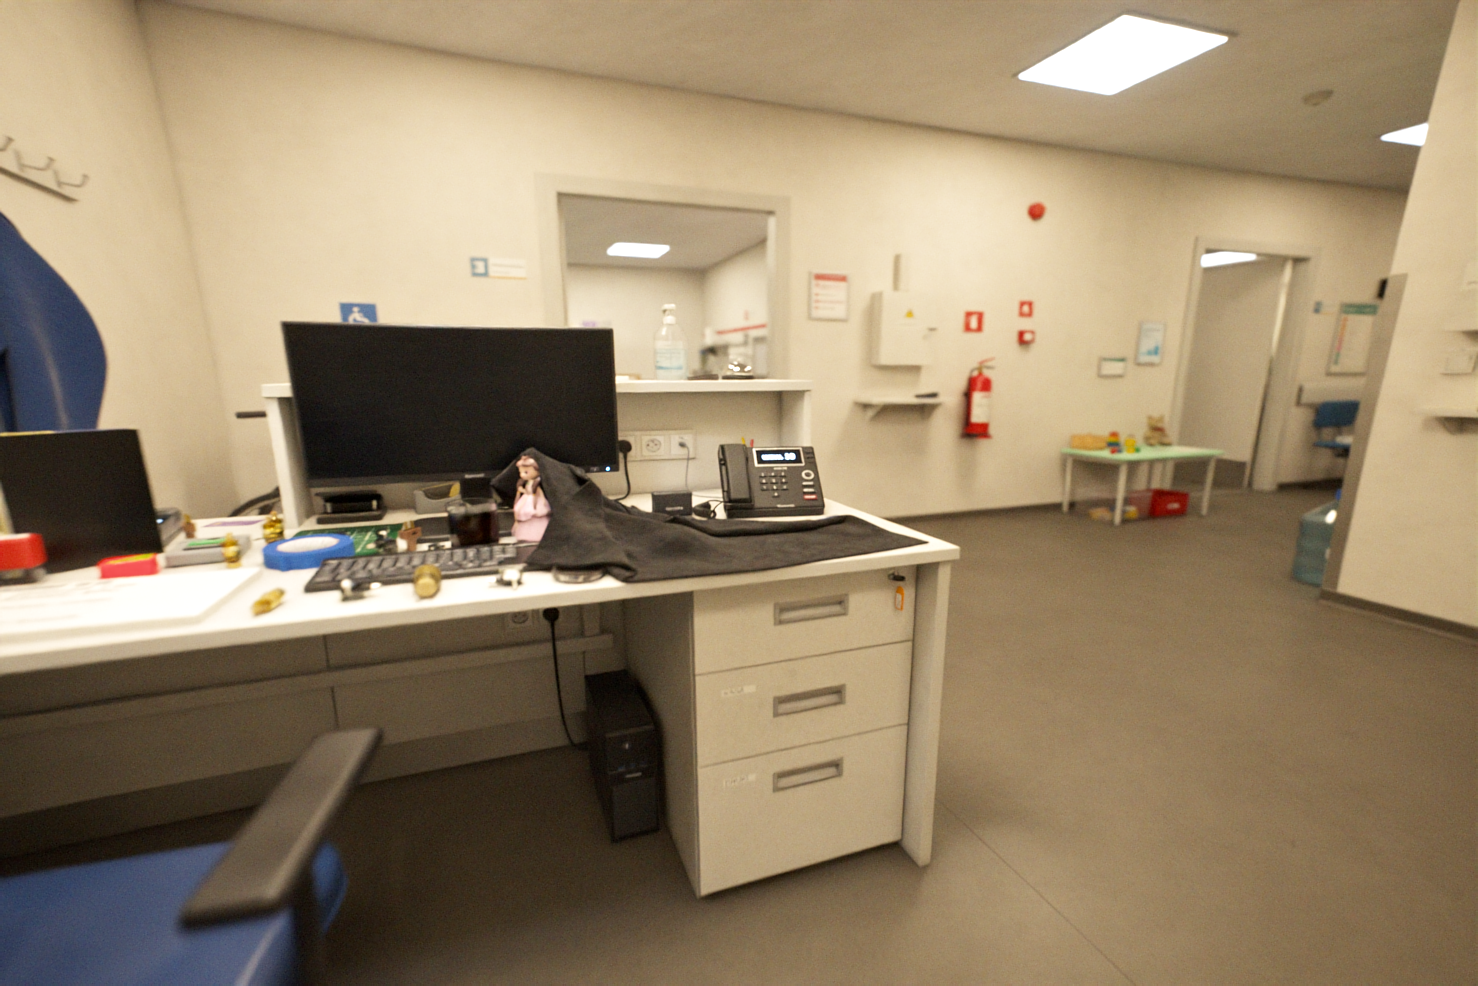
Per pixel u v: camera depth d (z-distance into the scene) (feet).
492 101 9.896
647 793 4.557
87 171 6.855
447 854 4.466
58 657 2.455
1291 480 18.343
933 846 4.530
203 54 8.711
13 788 4.473
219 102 8.851
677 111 10.821
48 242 6.099
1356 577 8.975
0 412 5.132
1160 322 15.408
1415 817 4.896
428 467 4.066
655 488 5.569
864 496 13.619
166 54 8.596
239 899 1.535
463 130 9.843
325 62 9.139
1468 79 7.717
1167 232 14.958
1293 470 18.281
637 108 10.603
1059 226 13.908
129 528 3.566
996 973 3.592
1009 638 8.072
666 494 4.283
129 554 3.578
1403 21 9.079
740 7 8.393
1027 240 13.704
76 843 4.653
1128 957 3.701
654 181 10.923
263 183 9.169
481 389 4.078
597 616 5.557
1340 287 17.341
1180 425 19.970
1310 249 16.602
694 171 11.111
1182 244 15.186
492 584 3.150
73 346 5.330
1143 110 11.751
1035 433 14.846
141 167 7.973
